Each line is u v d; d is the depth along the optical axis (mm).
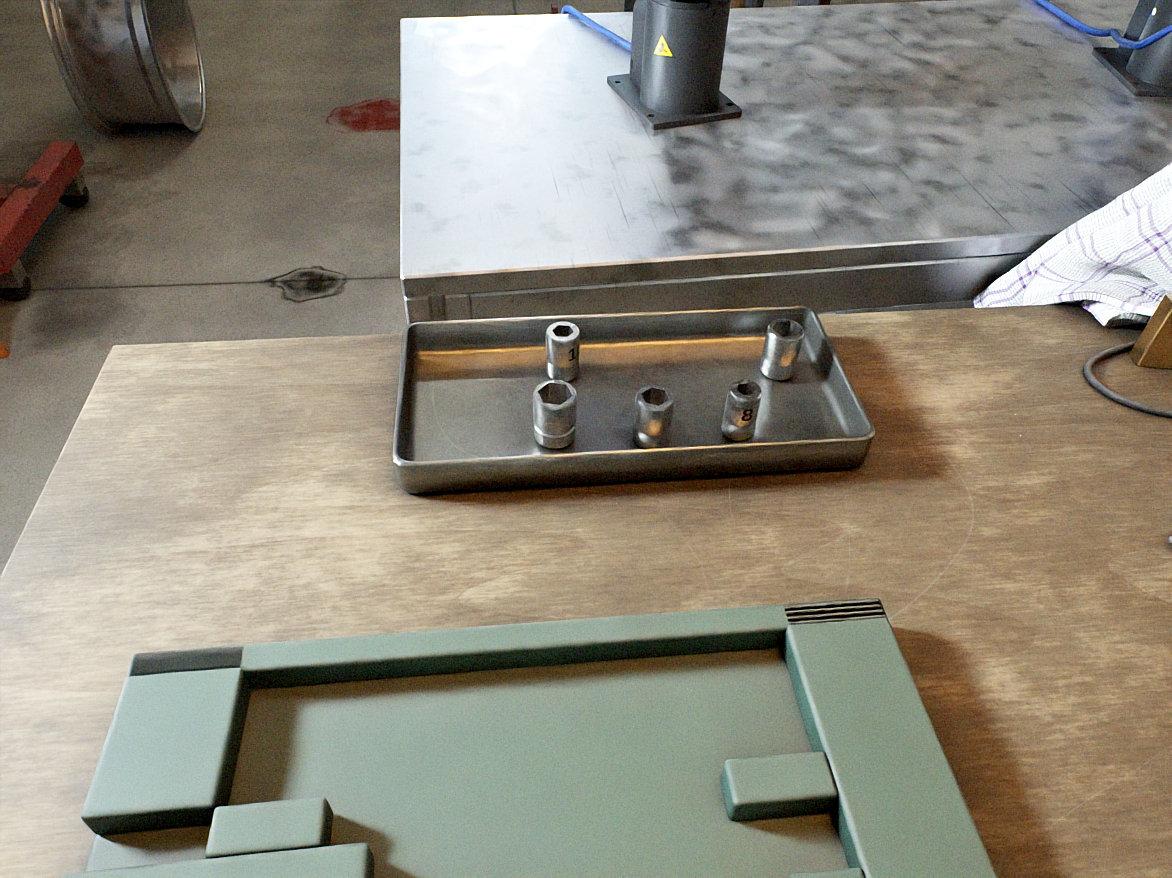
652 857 283
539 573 370
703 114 678
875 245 552
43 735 314
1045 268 545
